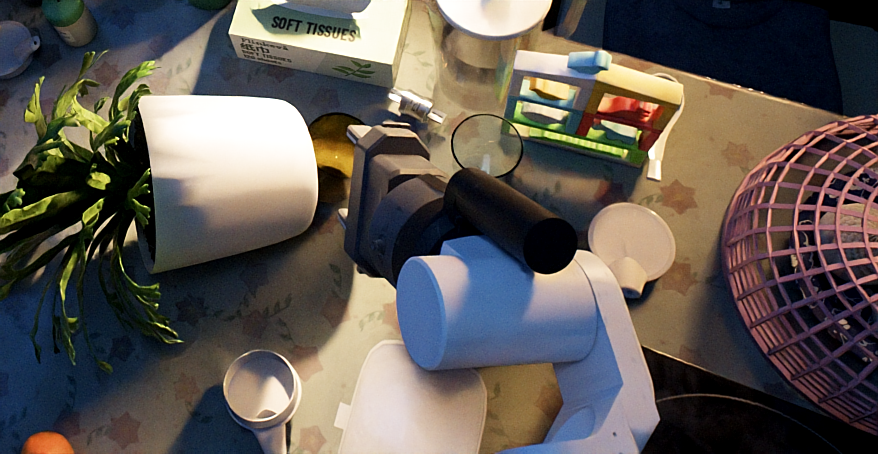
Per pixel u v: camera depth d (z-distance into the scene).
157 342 1.026
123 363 1.024
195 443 0.969
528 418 0.910
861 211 0.876
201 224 0.896
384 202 0.680
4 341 1.066
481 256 0.572
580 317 0.550
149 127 0.908
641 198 0.979
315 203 0.939
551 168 1.014
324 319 0.997
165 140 0.901
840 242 0.810
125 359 1.025
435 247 0.616
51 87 1.206
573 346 0.552
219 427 0.971
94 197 0.931
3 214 0.864
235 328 1.014
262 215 0.914
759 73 1.242
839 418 0.842
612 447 0.509
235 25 1.101
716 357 0.897
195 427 0.977
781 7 1.278
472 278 0.550
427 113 1.043
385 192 0.705
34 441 0.960
